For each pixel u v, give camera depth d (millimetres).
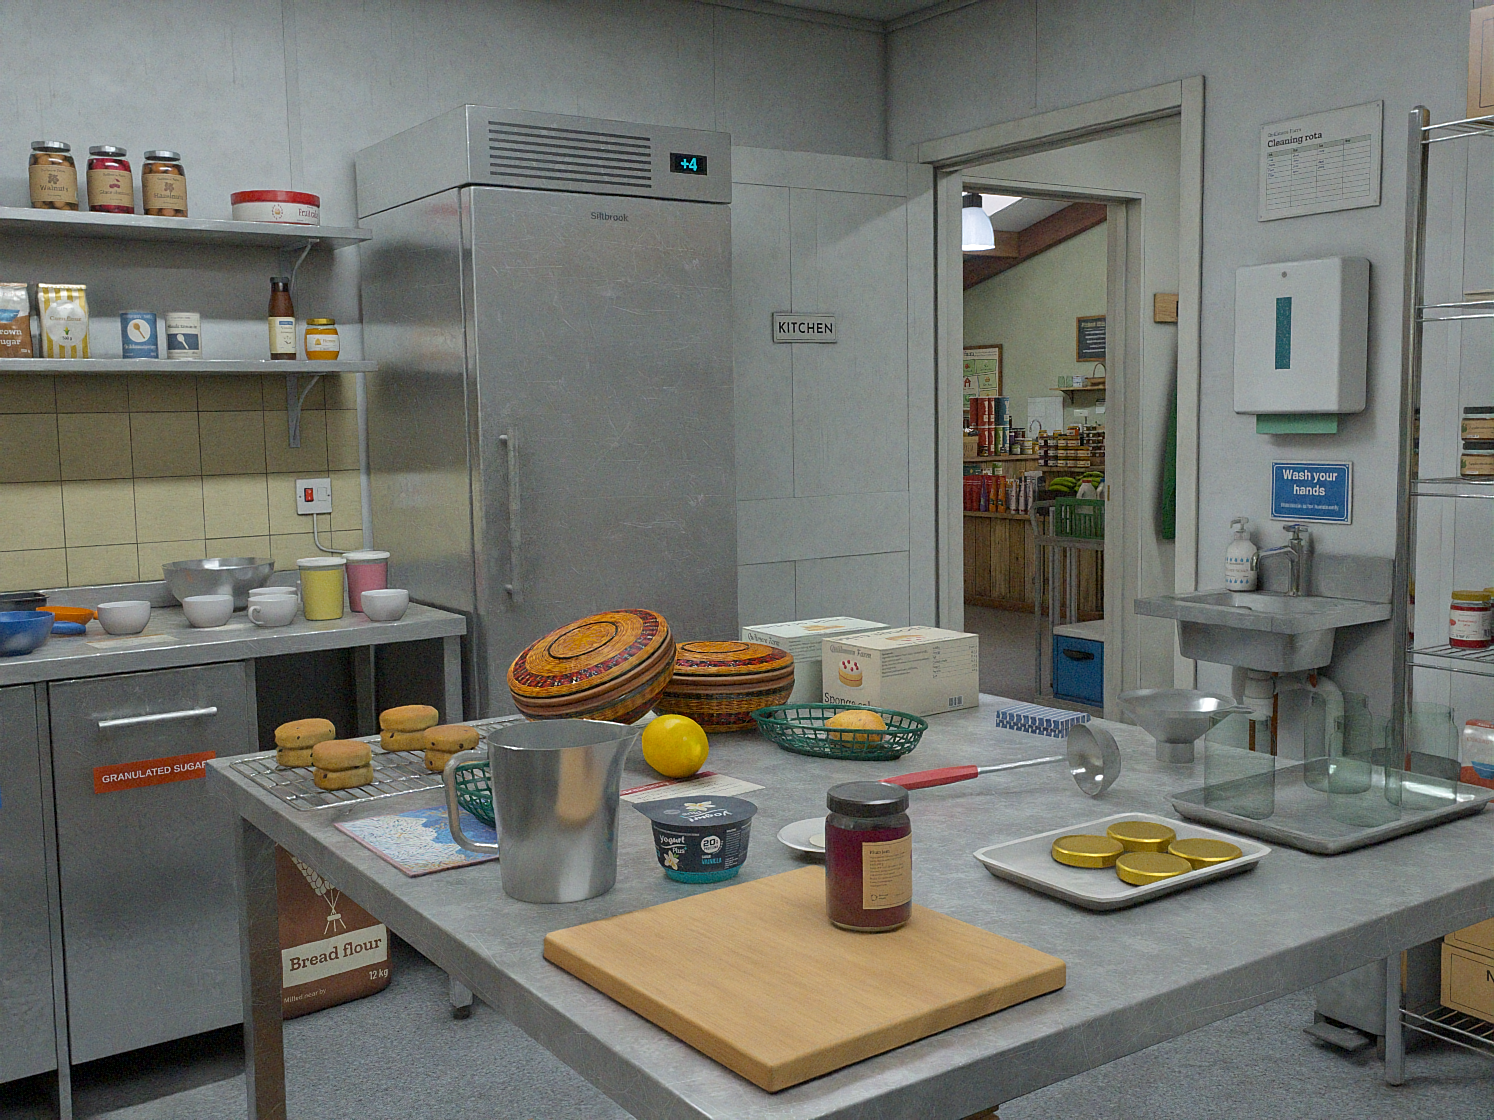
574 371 3203
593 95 3958
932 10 4312
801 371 4155
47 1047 2751
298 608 3335
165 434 3397
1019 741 1892
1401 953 2833
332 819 1586
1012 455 11890
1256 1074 2924
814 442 4198
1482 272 3037
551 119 3133
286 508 3566
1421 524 3183
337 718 3678
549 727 1393
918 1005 1012
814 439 4197
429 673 3405
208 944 2903
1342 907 1258
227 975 2929
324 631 2982
